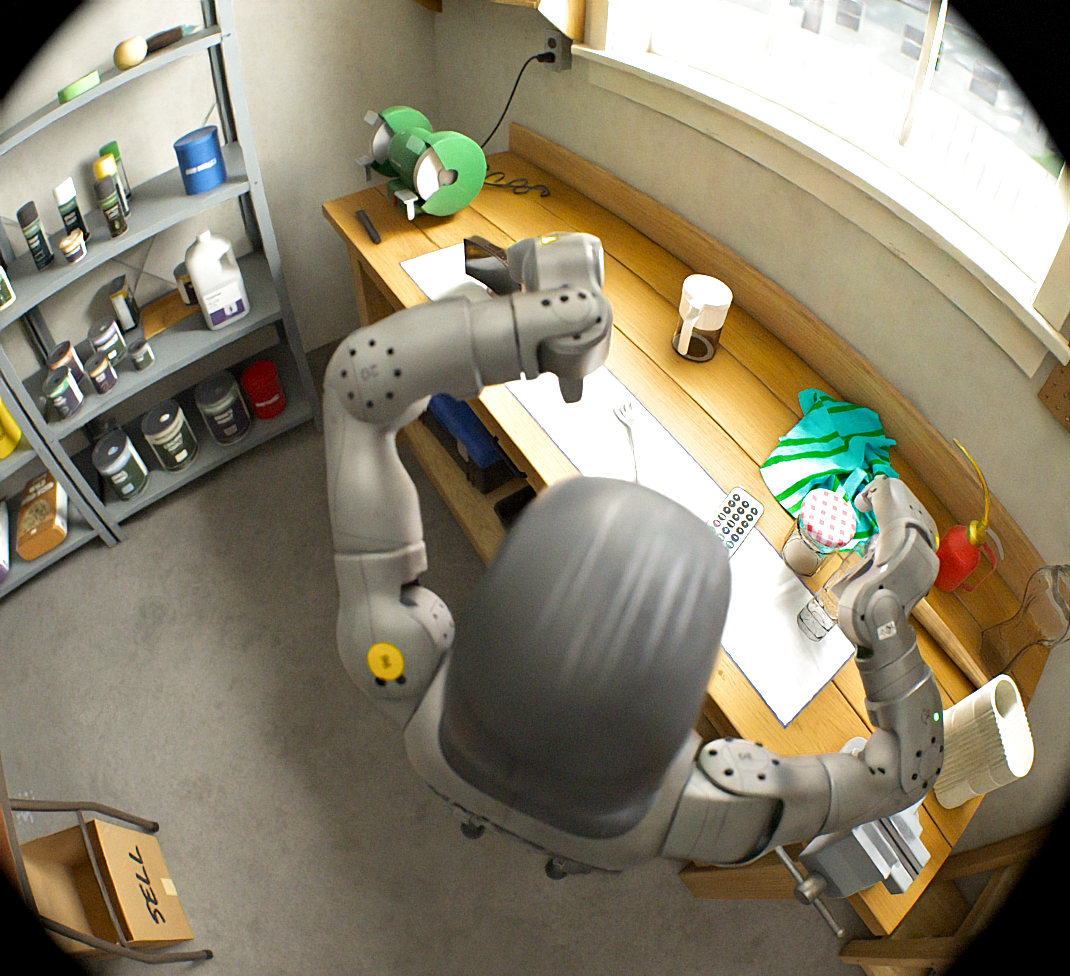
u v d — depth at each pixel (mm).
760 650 660
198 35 973
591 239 455
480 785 332
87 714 1330
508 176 1407
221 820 1216
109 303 1557
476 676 200
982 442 700
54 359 1315
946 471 767
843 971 937
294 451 1959
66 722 1299
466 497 1607
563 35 1079
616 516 223
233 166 1311
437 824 1269
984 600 683
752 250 1008
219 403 1681
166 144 1329
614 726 182
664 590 201
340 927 1082
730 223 1023
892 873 376
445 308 366
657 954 1053
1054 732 628
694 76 937
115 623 1528
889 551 387
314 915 1094
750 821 319
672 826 325
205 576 1654
